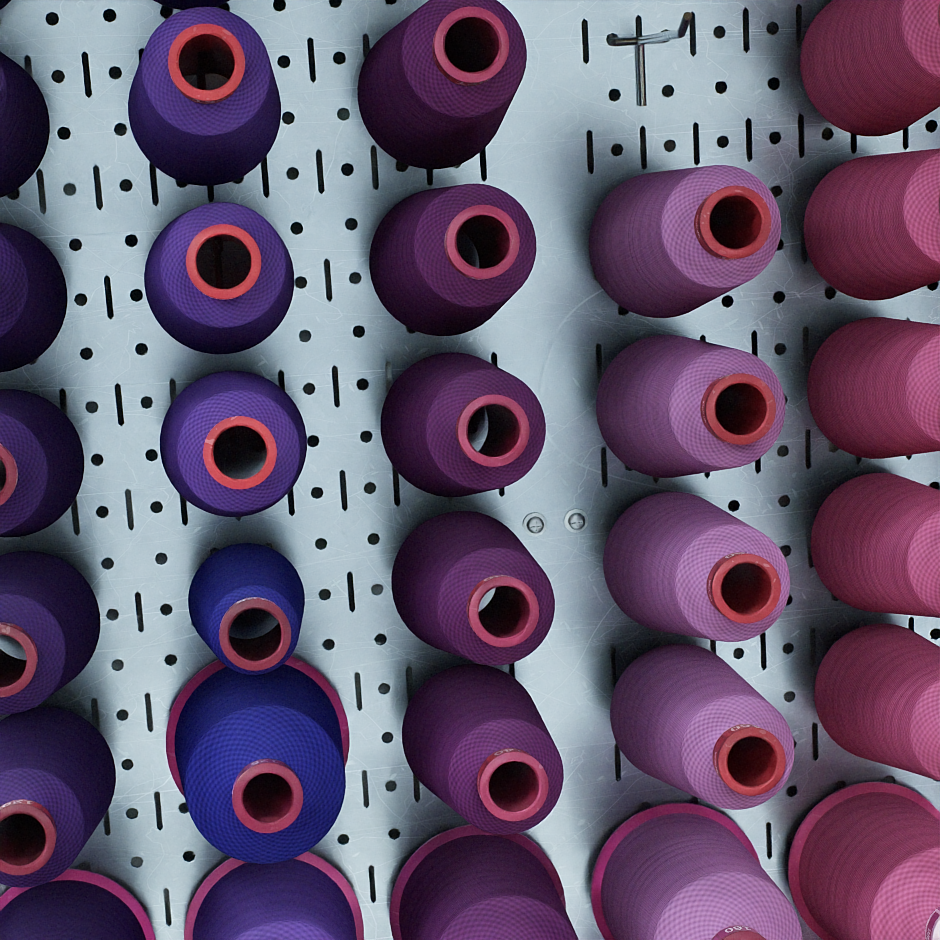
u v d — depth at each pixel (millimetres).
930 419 950
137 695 1094
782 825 1155
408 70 892
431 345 1074
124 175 1037
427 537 1032
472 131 933
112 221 1041
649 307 1019
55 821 936
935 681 991
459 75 871
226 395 917
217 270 1048
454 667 1085
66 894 1078
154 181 1059
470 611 925
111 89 1027
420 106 904
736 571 1018
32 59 1019
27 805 921
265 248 897
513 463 926
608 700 1127
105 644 1086
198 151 921
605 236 1013
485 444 1062
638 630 1121
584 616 1115
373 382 1074
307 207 1051
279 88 1037
